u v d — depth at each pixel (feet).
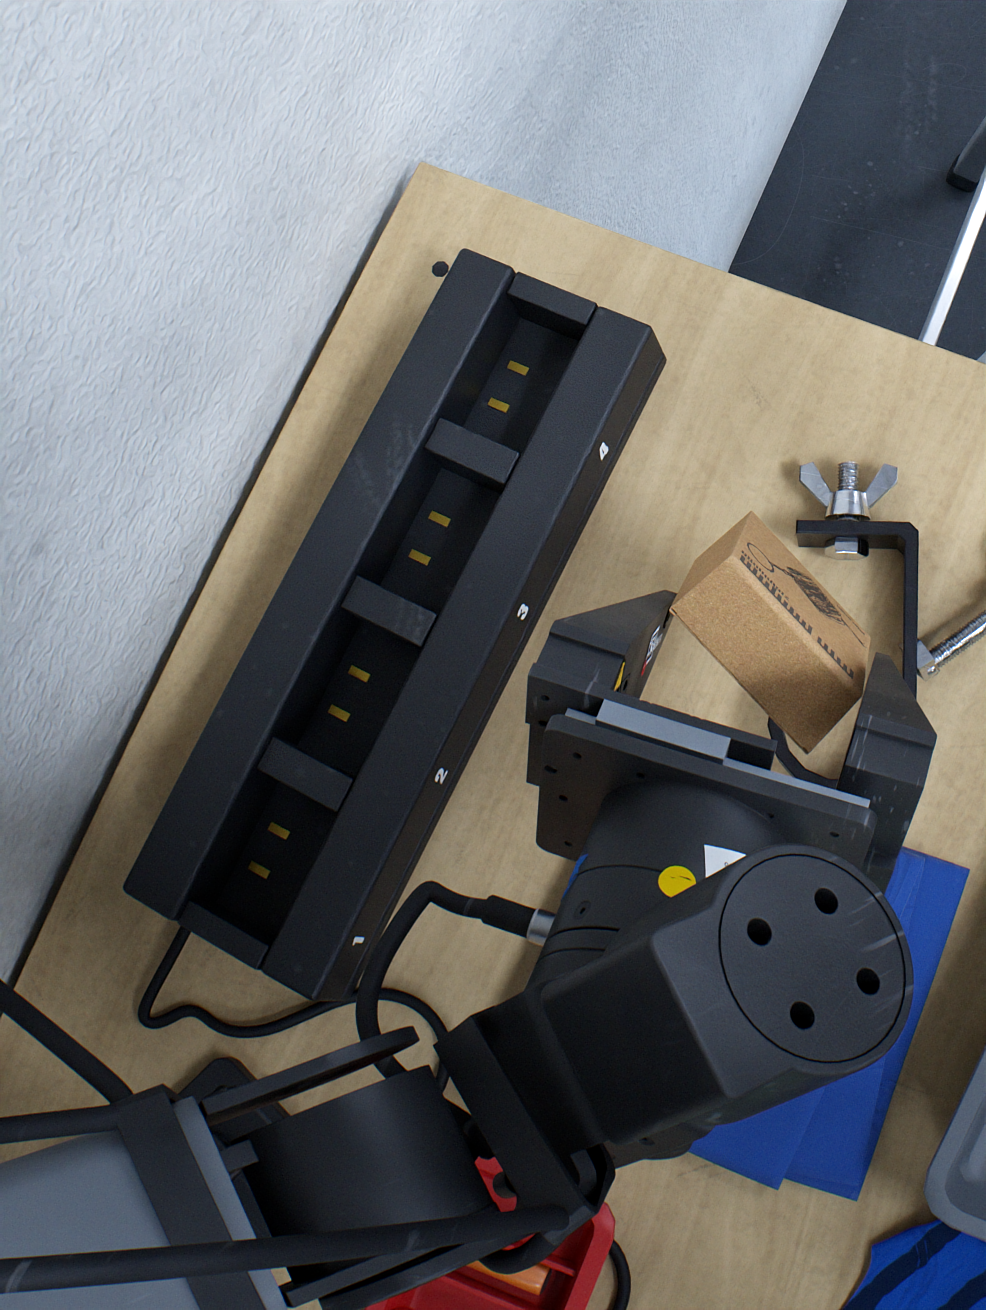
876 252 5.568
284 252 2.583
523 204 2.827
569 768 1.657
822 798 1.598
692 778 1.609
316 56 2.487
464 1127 1.405
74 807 2.421
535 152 3.508
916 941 2.263
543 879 2.345
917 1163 2.131
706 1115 1.291
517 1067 1.351
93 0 1.918
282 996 2.282
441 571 2.512
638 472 2.613
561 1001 1.297
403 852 2.271
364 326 2.749
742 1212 2.114
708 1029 1.189
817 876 1.332
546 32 3.350
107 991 2.290
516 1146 1.271
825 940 1.295
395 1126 1.233
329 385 2.708
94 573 2.302
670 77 4.254
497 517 2.431
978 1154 2.122
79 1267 0.825
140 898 2.202
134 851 2.387
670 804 1.596
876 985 1.295
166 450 2.407
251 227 2.458
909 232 5.591
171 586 2.541
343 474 2.470
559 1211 1.202
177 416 2.410
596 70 3.707
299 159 2.537
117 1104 1.165
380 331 2.744
